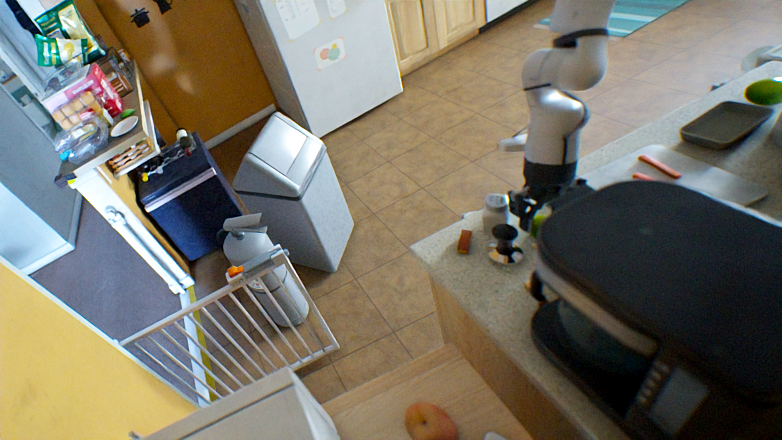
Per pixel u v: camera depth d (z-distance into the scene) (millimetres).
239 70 3124
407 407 707
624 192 477
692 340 357
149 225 2138
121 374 1131
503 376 786
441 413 626
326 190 1779
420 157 2212
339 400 767
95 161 1718
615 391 536
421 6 2531
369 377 1509
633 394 525
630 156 789
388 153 2356
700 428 389
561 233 477
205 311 1300
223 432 570
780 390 313
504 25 2745
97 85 1898
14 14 4303
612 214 465
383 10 2325
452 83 2552
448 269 804
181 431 602
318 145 1711
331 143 2689
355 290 1803
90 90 1906
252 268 1216
